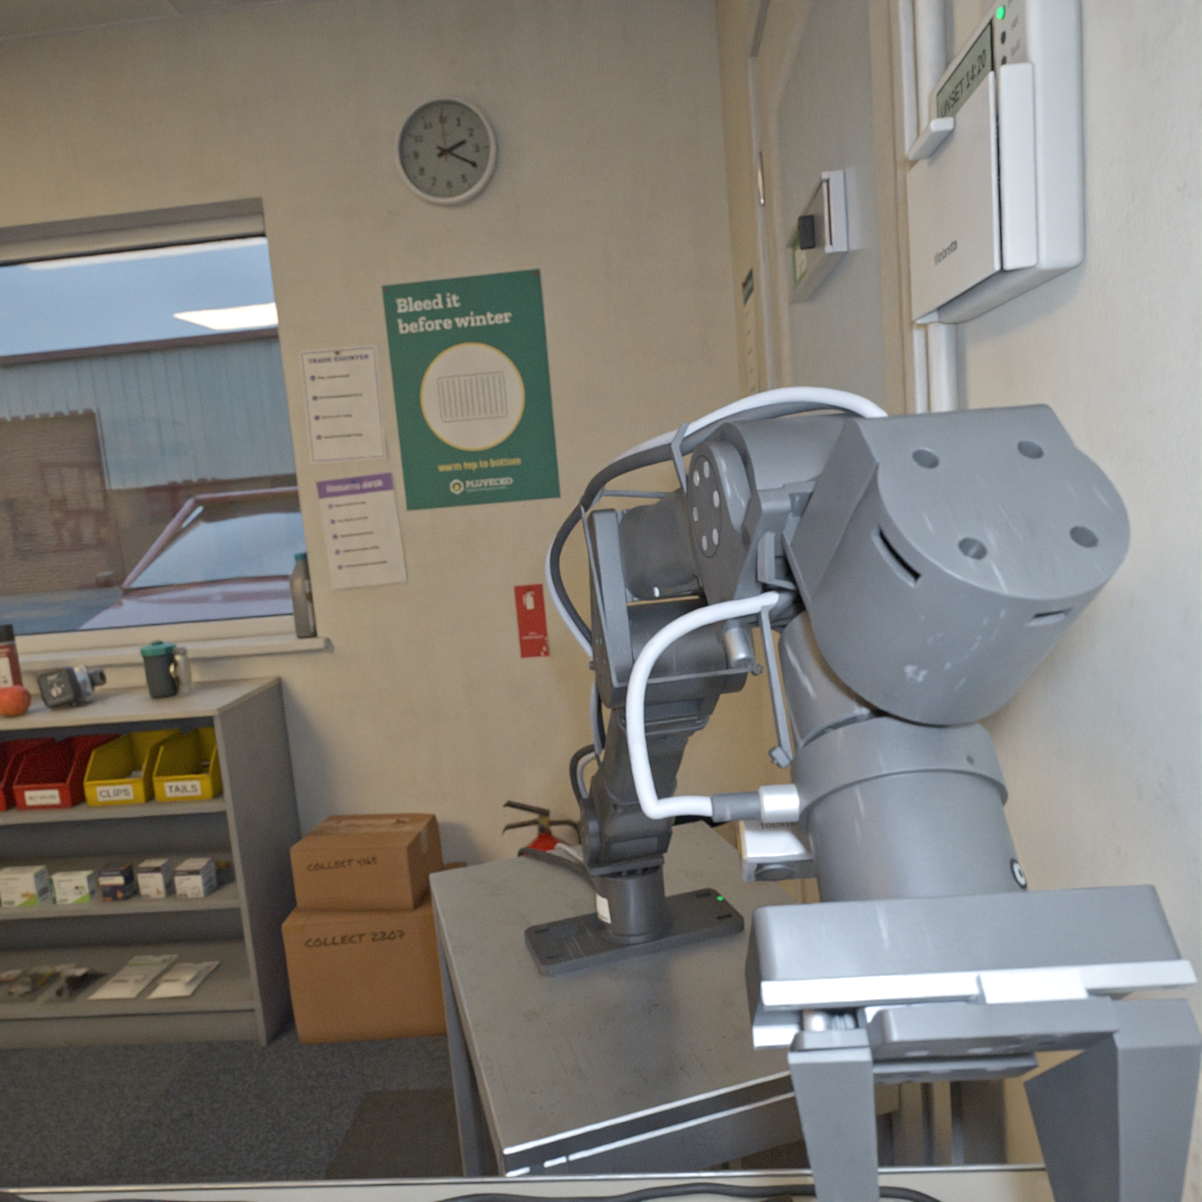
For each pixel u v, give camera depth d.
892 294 0.832
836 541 0.249
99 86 2.386
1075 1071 0.231
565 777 2.545
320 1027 2.300
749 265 1.942
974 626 0.213
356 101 2.344
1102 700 0.476
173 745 2.383
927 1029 0.209
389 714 2.557
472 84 2.318
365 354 2.426
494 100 2.319
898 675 0.237
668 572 0.449
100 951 2.657
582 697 2.510
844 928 0.228
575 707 2.516
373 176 2.366
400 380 2.429
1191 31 0.358
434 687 2.537
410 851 2.286
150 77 2.373
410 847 2.287
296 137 2.367
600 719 0.697
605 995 0.728
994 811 0.253
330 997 2.290
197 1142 1.983
